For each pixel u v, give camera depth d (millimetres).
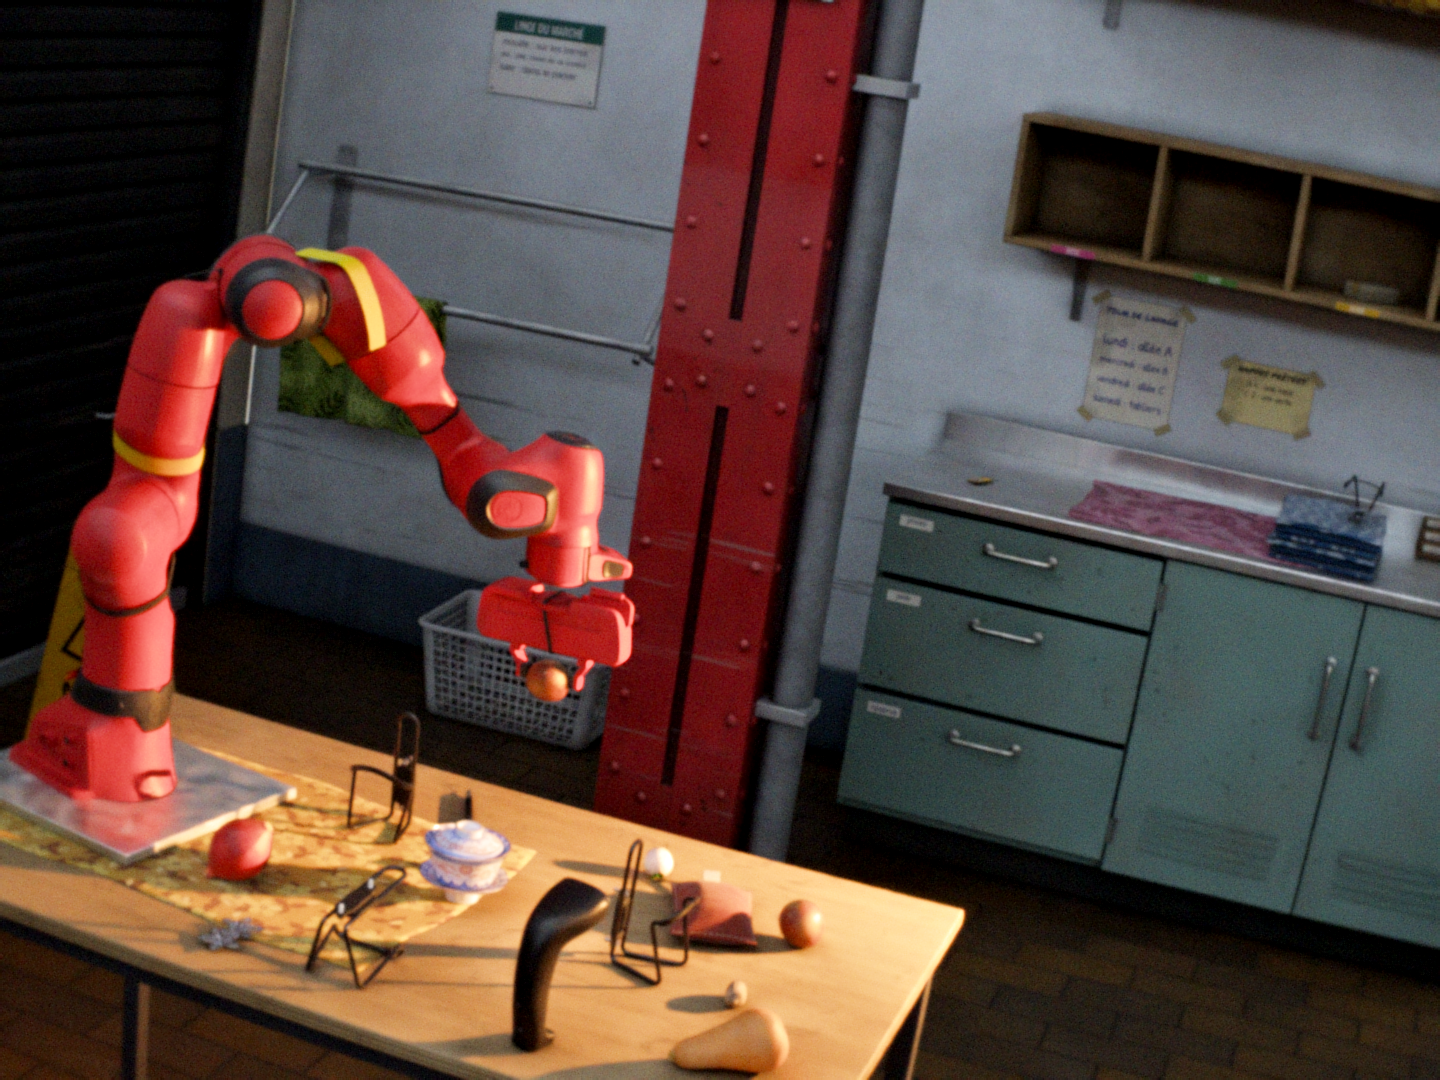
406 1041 2141
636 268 5420
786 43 4001
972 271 5142
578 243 5459
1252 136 4861
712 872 2615
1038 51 4988
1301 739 4475
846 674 5424
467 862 2426
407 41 5509
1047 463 5102
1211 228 4924
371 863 2544
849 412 4160
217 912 2348
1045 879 4796
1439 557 4693
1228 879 4584
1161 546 4491
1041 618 4616
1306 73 4791
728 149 4078
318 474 5831
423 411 2666
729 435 4185
